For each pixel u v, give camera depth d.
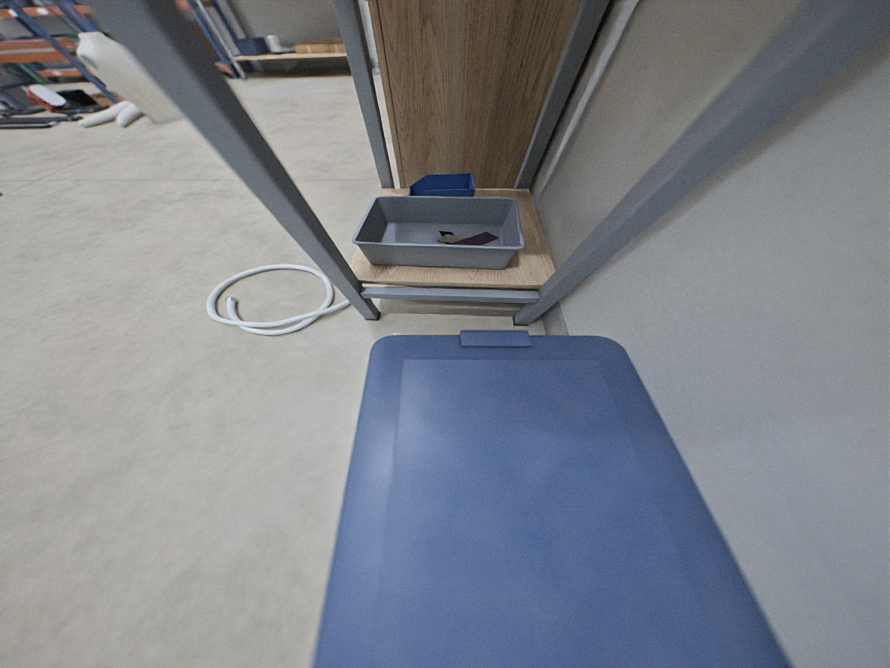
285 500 0.380
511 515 0.190
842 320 0.147
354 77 0.422
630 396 0.243
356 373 0.504
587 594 0.164
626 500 0.193
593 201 0.410
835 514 0.145
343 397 0.475
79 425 0.458
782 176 0.178
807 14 0.117
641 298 0.298
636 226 0.238
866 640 0.132
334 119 1.558
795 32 0.121
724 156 0.169
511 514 0.190
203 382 0.503
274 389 0.489
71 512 0.379
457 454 0.216
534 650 0.151
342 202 0.926
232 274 0.700
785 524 0.165
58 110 1.841
